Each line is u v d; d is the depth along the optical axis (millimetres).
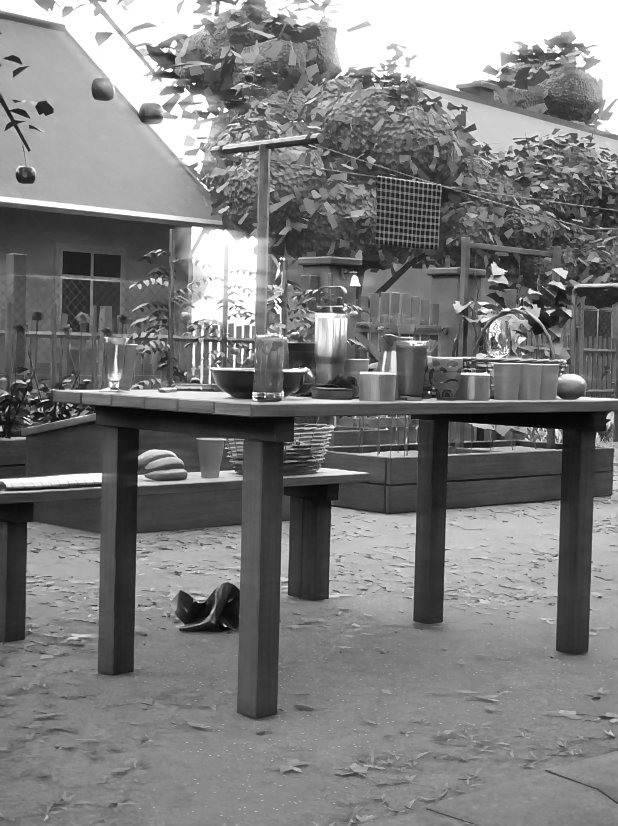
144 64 4197
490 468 8396
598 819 2769
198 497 7031
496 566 6028
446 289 12245
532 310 9094
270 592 3469
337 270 11213
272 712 3491
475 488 8315
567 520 4304
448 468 8151
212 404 3396
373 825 2703
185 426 3645
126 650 3897
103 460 3891
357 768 3063
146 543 6464
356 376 4120
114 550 3859
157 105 4241
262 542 3444
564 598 4314
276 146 5982
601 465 9118
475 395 3876
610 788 2971
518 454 8561
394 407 3613
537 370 4044
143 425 3771
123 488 3866
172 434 6906
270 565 3465
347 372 4128
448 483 8158
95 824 2673
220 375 3555
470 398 3877
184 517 6979
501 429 8931
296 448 4934
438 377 3829
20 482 4230
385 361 3832
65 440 6950
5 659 4017
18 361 9461
